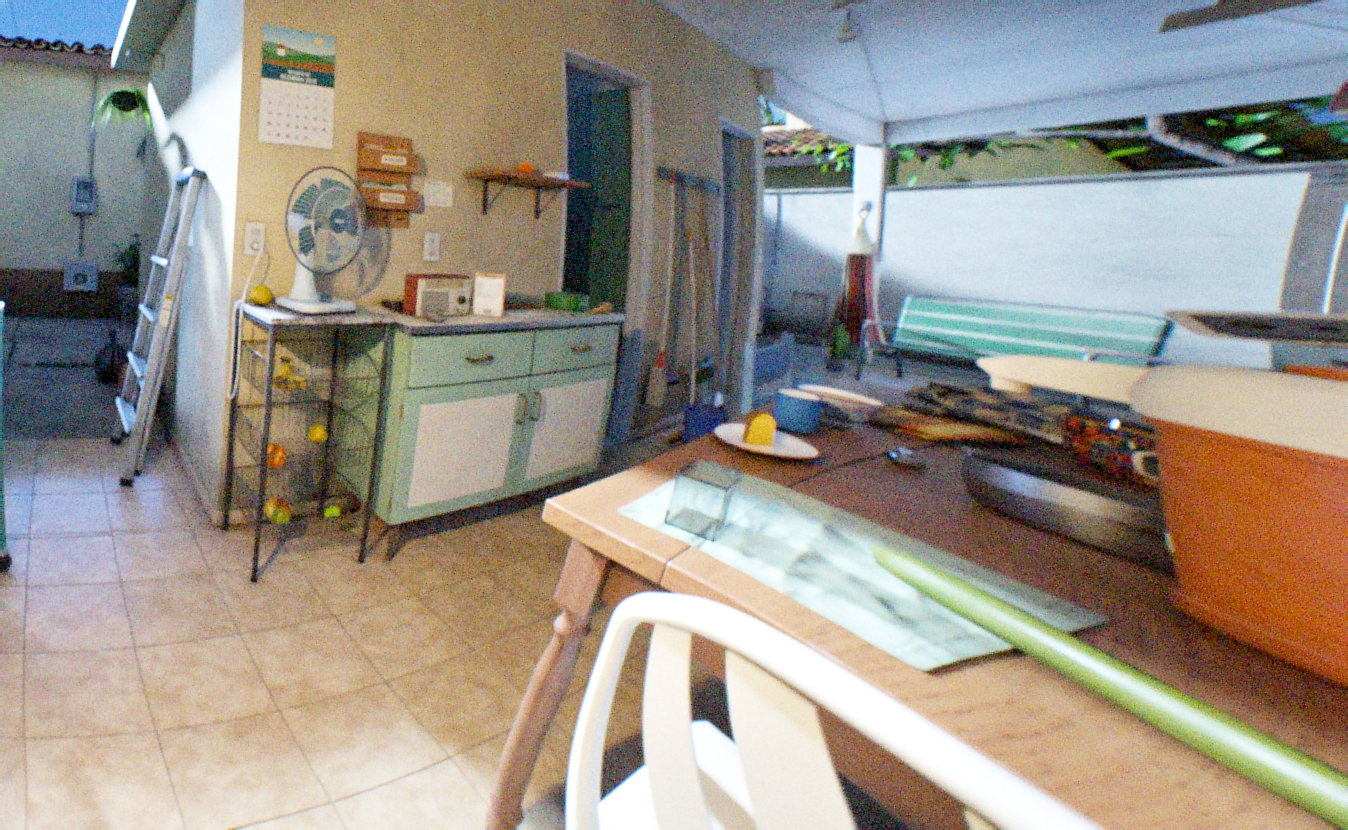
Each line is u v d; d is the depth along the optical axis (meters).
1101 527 0.485
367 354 1.704
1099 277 3.509
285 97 1.881
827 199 4.593
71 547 1.661
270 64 1.863
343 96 1.947
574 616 0.586
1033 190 3.652
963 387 0.838
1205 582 0.413
